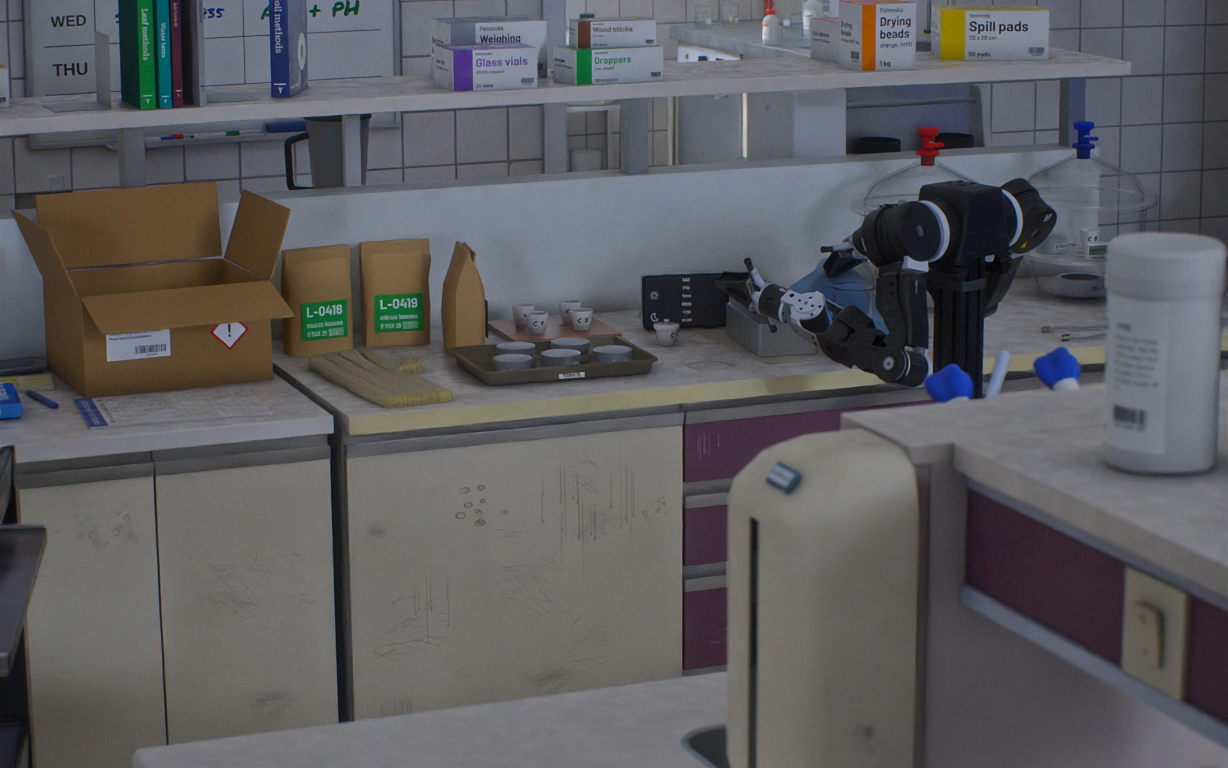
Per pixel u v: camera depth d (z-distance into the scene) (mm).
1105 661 2232
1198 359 2269
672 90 5181
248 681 4570
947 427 2466
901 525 2391
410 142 7500
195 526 4481
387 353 4983
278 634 4573
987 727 2492
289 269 4938
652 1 11558
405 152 7500
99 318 4544
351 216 5118
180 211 4944
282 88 4983
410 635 4658
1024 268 5673
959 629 2459
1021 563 2353
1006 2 8086
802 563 2370
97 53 4925
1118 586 2210
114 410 4542
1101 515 2196
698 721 3064
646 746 2987
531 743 2999
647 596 4808
